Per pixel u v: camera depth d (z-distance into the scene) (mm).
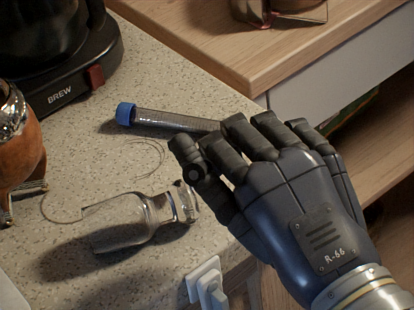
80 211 746
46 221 741
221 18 1035
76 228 731
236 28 1016
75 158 798
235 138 593
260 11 998
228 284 797
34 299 680
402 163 1307
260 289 839
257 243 565
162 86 862
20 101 695
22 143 694
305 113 1051
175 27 1032
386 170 1300
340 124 1338
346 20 1004
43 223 740
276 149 588
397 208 1711
